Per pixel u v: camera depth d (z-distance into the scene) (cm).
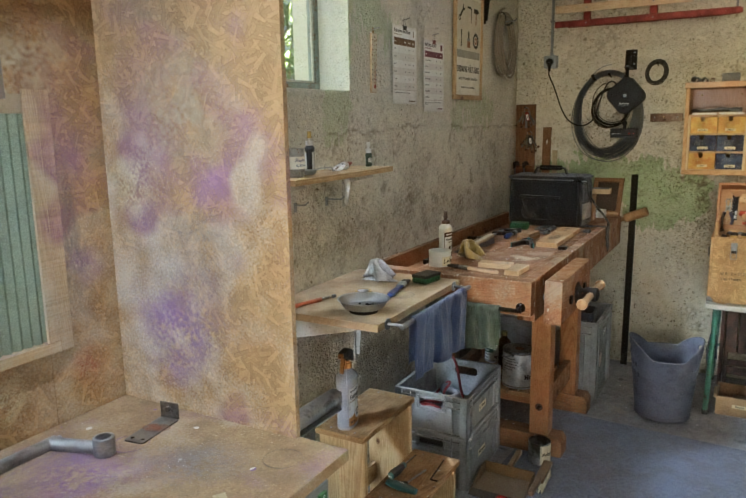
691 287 367.2
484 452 275.7
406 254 277.3
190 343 128.0
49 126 116.3
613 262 385.3
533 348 279.4
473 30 326.9
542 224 339.7
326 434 218.2
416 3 275.1
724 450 285.1
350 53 234.3
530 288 224.5
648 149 366.2
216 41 112.7
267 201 113.1
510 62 368.9
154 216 126.9
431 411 258.6
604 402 335.8
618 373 373.1
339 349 242.9
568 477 265.9
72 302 126.9
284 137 109.2
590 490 256.4
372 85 246.6
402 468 228.8
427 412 259.5
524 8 385.7
